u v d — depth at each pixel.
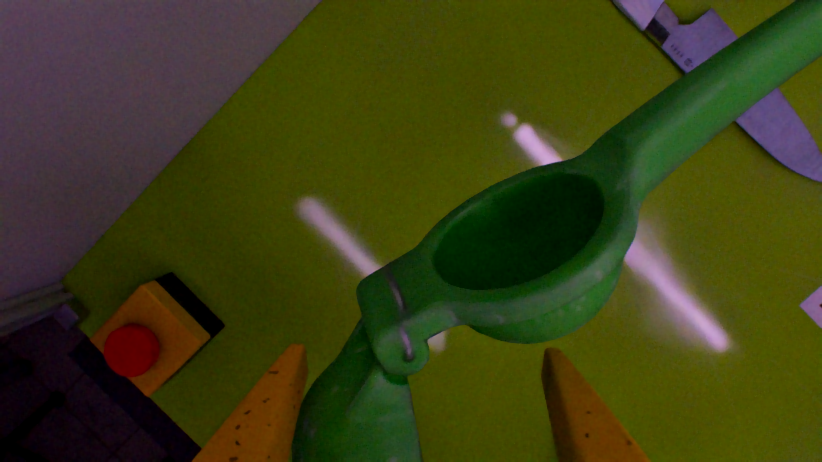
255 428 0.133
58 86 0.291
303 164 0.497
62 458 1.538
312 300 0.512
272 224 0.505
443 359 0.511
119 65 0.320
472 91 0.480
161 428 0.541
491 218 0.179
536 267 0.179
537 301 0.129
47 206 0.387
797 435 0.500
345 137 0.491
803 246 0.478
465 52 0.476
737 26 0.459
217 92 0.462
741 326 0.490
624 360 0.501
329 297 0.511
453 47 0.476
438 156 0.488
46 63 0.270
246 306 0.517
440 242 0.169
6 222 0.360
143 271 0.519
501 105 0.480
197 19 0.346
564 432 0.137
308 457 0.153
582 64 0.471
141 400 0.539
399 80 0.482
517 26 0.470
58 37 0.262
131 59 0.325
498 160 0.486
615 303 0.495
